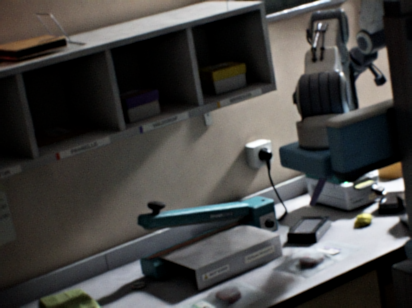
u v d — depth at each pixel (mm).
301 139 2278
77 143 2555
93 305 2638
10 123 2529
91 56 2615
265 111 3205
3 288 2772
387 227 2891
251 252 2759
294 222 3062
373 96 3458
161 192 3023
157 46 2814
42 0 2736
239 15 2885
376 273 2731
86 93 2695
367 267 2681
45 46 2504
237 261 2735
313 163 2230
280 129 3248
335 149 2169
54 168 2816
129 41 2583
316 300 2620
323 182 2793
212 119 3095
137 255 2977
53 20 2761
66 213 2853
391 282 2929
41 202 2806
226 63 2901
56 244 2847
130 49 2898
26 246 2796
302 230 2905
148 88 2916
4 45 2592
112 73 2570
